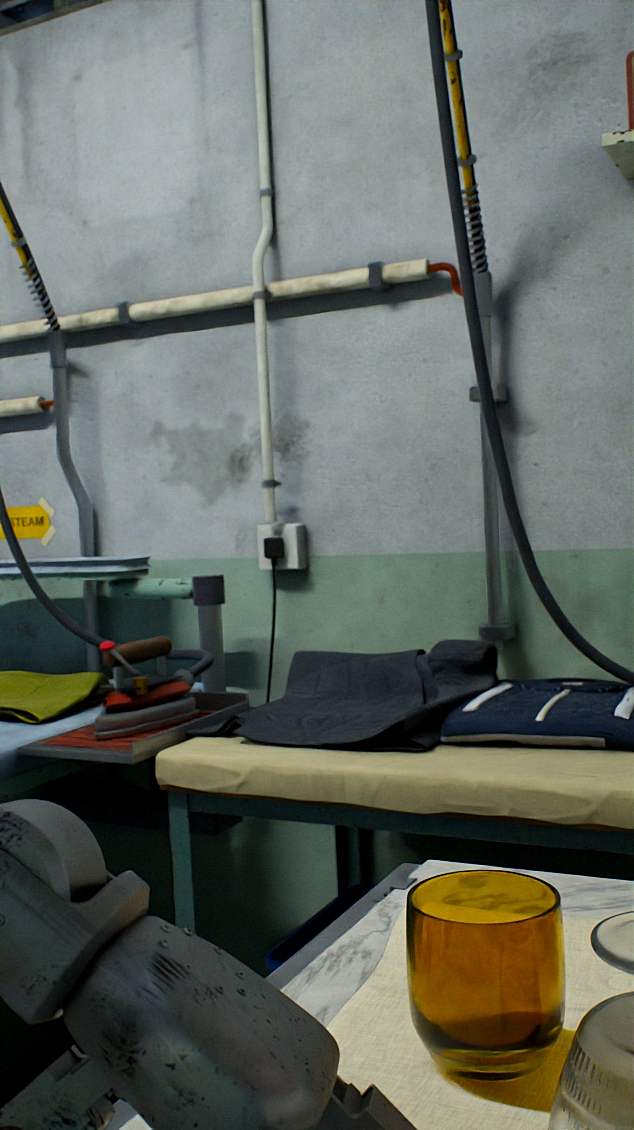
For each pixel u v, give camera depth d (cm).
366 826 138.2
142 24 212.5
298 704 176.4
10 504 237.4
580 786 123.3
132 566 205.2
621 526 178.1
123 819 204.7
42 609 235.6
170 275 214.0
